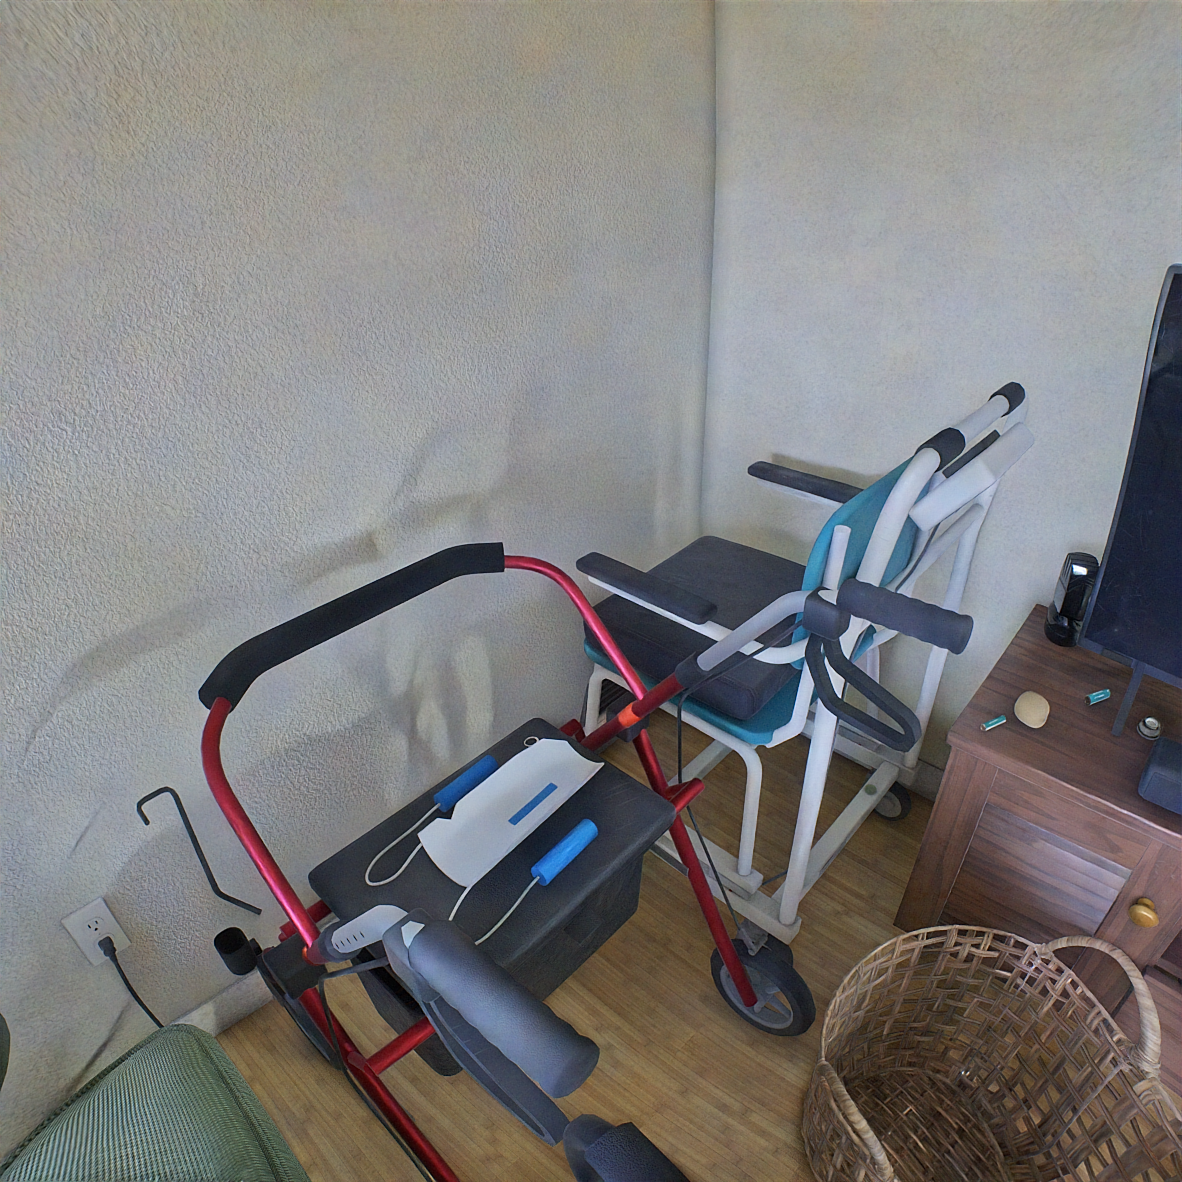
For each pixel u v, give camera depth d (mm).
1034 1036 969
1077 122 973
